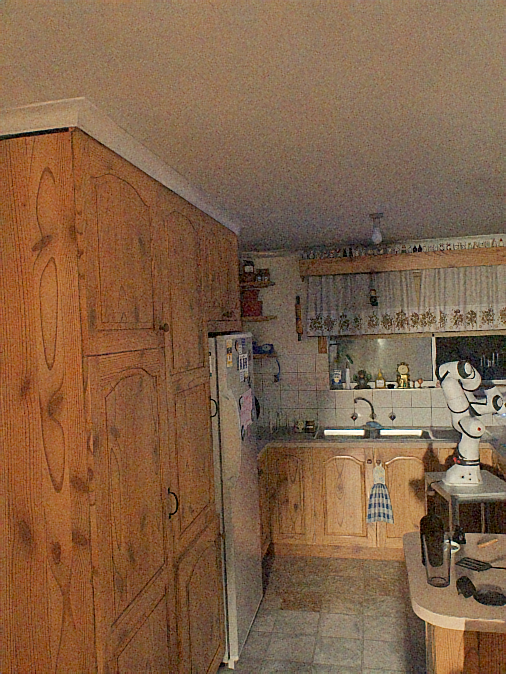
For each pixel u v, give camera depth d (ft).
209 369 9.052
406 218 11.389
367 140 6.404
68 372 5.217
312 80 4.771
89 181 5.319
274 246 14.606
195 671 7.618
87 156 5.299
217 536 8.914
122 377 5.917
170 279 7.416
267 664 9.349
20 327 5.311
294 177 7.875
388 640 9.905
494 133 6.344
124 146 6.015
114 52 4.155
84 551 5.228
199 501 8.288
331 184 8.357
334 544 13.320
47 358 5.259
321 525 13.373
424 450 12.834
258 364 15.624
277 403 15.539
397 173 7.889
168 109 5.267
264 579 12.496
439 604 5.492
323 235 13.130
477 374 10.840
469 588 5.546
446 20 3.901
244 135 6.067
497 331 14.218
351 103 5.306
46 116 5.118
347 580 12.281
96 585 5.216
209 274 9.358
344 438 14.755
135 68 4.421
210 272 9.371
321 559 13.433
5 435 5.373
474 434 10.234
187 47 4.125
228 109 5.327
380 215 10.715
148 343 6.594
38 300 5.264
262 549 12.711
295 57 4.348
